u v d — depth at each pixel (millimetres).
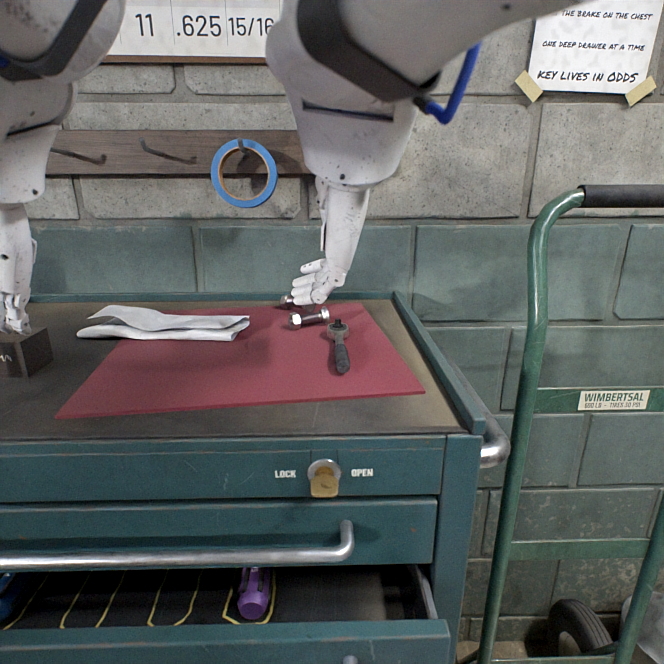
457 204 823
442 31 203
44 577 498
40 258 838
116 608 463
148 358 535
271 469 395
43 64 264
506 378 946
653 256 865
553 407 652
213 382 473
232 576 499
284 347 568
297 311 719
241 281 861
